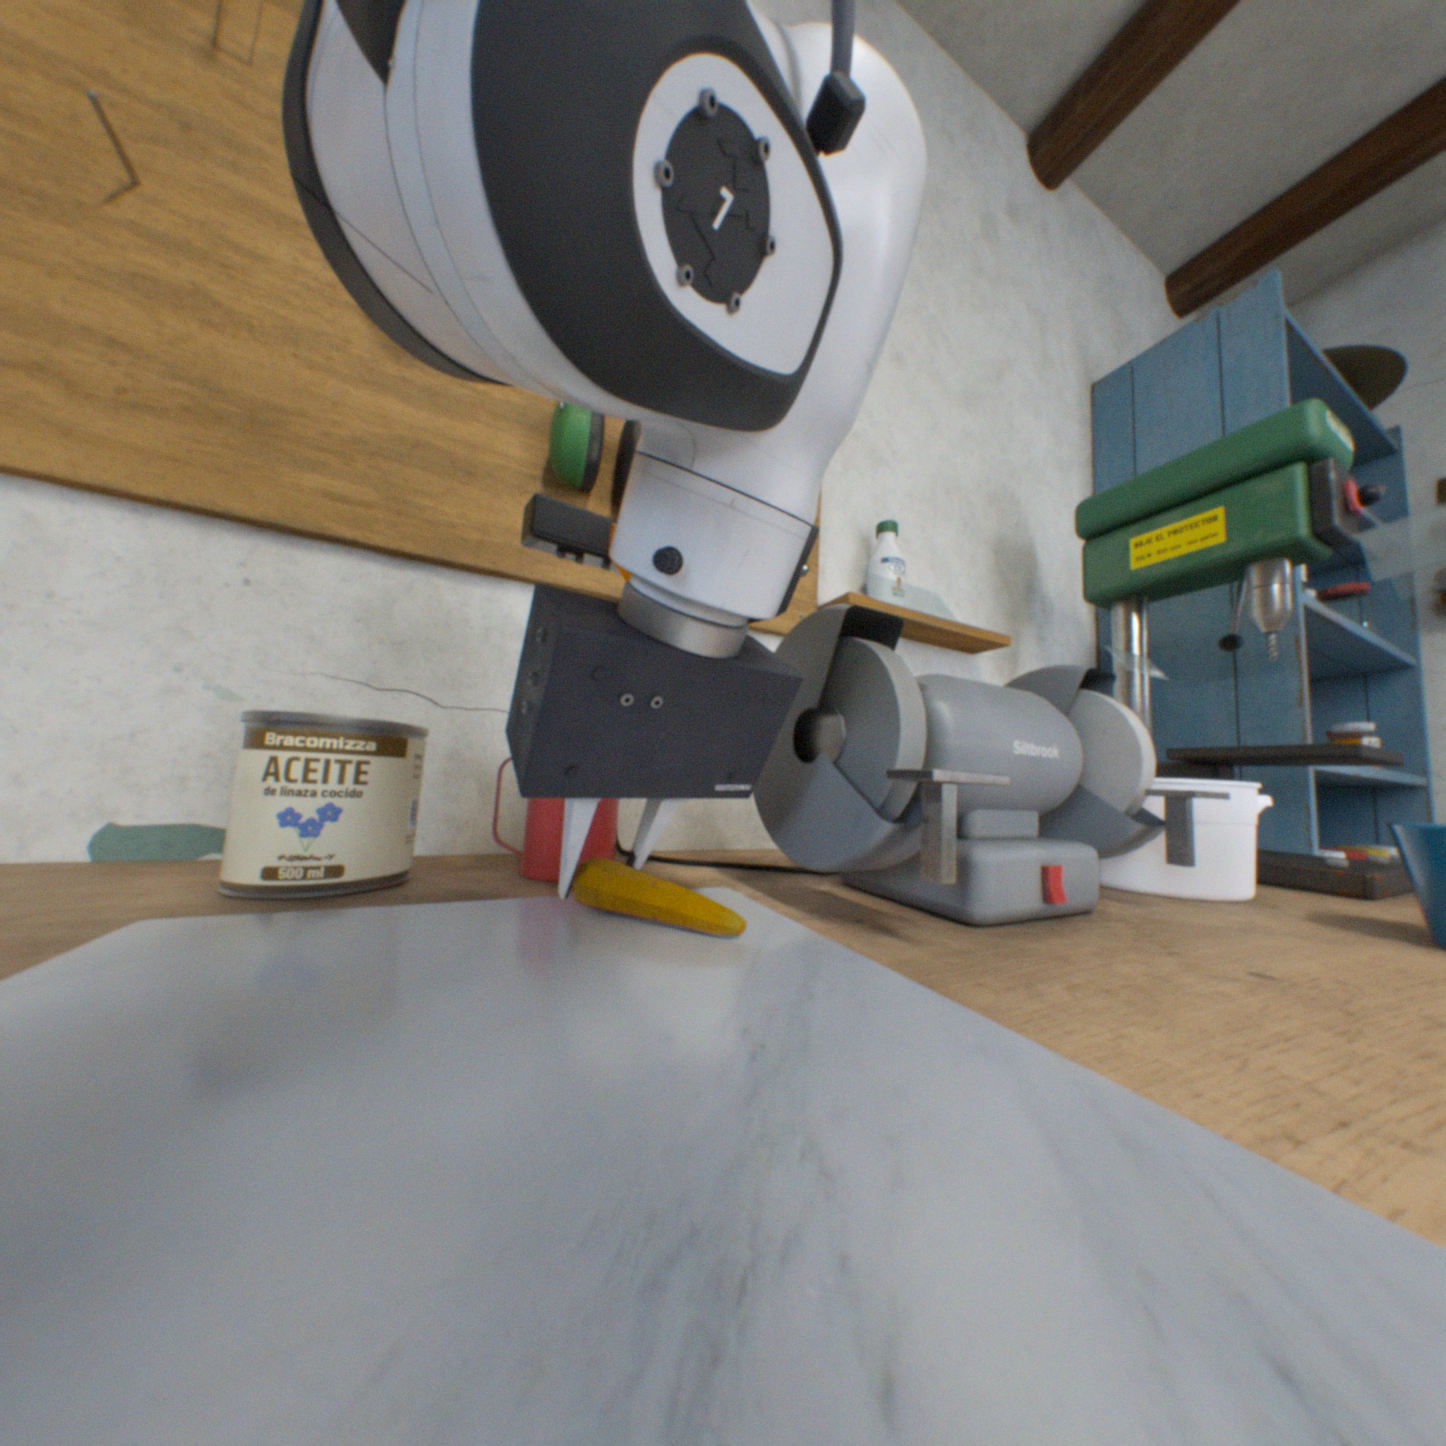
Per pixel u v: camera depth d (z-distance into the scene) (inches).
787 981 8.51
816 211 5.17
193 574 16.84
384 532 18.84
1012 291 40.15
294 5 18.60
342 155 5.42
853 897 15.68
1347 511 23.67
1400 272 49.13
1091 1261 3.65
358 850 13.10
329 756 12.73
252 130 17.78
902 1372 2.89
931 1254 3.64
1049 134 40.90
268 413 17.48
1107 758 17.33
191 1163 4.11
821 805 12.96
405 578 19.64
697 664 9.28
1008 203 40.71
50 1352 2.78
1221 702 34.64
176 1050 5.65
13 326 14.87
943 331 35.84
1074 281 44.70
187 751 16.50
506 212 4.11
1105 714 17.52
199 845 16.50
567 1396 2.70
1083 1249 3.74
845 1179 4.29
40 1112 4.59
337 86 5.17
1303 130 41.41
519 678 9.91
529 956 9.04
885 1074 5.90
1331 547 24.96
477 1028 6.46
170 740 16.33
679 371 5.27
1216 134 41.93
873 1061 6.16
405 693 19.39
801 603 27.60
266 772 12.34
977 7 35.81
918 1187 4.25
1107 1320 3.24
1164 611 38.11
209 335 16.89
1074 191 45.77
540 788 9.06
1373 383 41.10
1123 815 16.24
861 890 16.81
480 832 20.26
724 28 3.90
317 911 11.06
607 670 8.47
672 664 9.02
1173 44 34.82
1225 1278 3.57
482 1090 5.23
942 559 34.23
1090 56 37.89
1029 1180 4.39
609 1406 2.67
